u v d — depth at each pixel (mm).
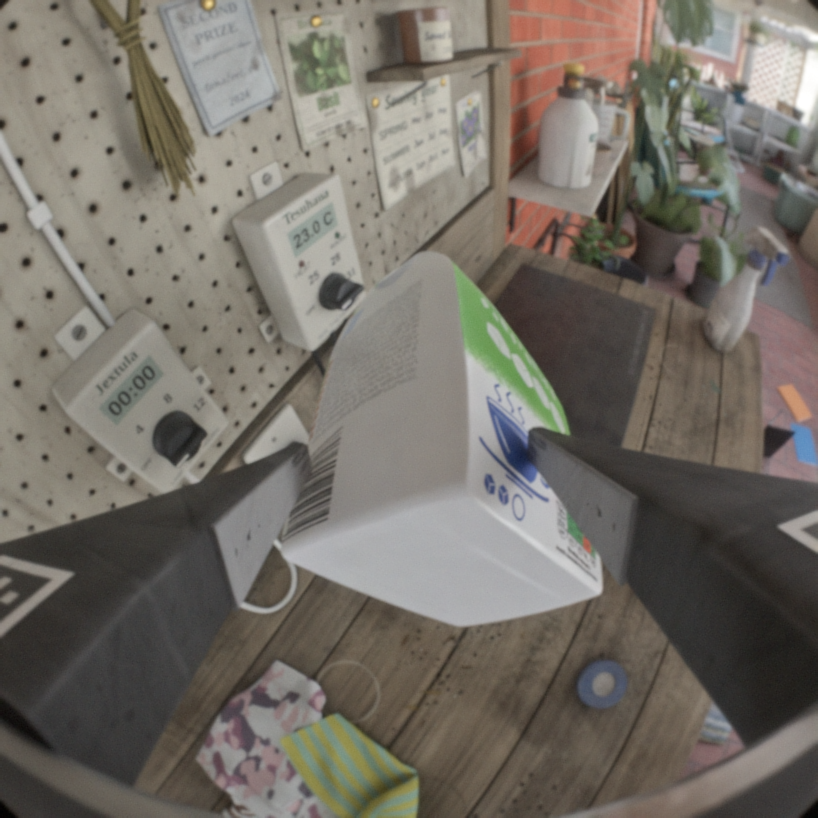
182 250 233
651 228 1784
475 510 86
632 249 1798
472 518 89
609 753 273
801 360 1551
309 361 406
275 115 241
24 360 161
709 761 693
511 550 101
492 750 297
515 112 673
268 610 401
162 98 145
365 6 240
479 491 85
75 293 177
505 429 107
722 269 1452
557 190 742
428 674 354
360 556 107
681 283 1976
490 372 120
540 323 625
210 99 190
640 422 500
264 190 265
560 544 111
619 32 1309
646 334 590
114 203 176
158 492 288
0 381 149
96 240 176
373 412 116
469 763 292
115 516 54
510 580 117
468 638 373
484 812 256
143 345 198
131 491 262
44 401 180
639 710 295
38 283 154
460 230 565
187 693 345
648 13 2267
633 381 538
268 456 96
